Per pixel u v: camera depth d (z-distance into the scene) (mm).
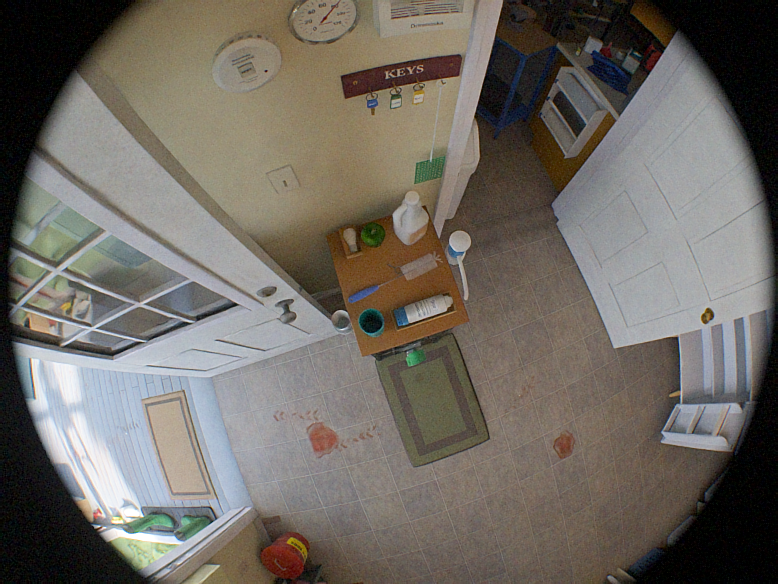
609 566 1468
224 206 883
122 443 1764
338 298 2024
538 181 2209
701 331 1742
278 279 863
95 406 1825
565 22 2362
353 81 611
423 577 1566
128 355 923
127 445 1763
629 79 1370
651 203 1214
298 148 779
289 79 564
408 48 574
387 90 683
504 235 2109
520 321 1973
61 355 662
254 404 1870
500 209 2154
